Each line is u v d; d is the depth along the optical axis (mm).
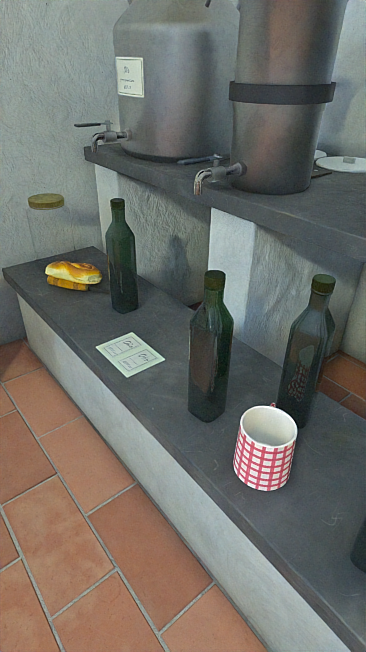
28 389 1260
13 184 1239
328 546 565
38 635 735
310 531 581
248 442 601
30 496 956
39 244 1371
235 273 952
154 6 959
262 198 837
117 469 1019
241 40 766
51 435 1108
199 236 1549
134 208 1313
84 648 719
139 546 862
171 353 923
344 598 513
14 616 759
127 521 907
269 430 679
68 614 761
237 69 798
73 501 946
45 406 1200
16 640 729
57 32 1142
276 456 593
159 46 962
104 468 1021
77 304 1102
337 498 625
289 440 647
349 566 544
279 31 709
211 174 802
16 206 1272
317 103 766
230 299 998
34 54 1130
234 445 705
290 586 597
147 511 927
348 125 1167
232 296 988
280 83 746
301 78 741
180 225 1465
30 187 1273
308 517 598
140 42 974
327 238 708
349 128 1168
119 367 877
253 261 909
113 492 965
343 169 1030
